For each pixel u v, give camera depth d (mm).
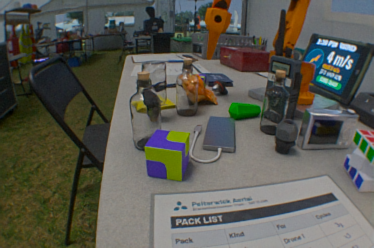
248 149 284
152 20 4239
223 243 151
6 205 911
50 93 627
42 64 591
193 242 152
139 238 153
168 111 401
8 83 1984
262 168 245
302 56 647
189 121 363
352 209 171
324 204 183
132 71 741
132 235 155
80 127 1886
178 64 887
